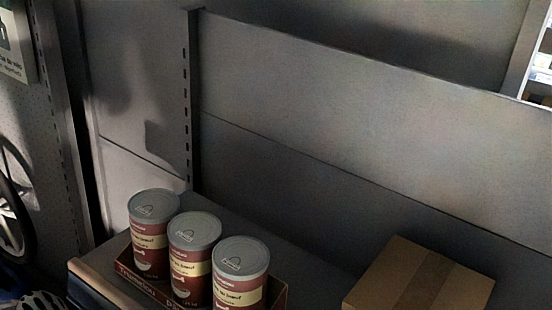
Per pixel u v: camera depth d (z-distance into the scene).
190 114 1.175
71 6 1.487
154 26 1.328
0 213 1.869
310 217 1.116
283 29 1.079
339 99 0.940
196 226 0.908
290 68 0.980
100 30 1.480
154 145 1.553
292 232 1.172
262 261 0.841
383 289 0.811
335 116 0.961
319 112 0.981
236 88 1.091
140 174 1.672
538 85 4.233
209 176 1.277
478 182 0.838
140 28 1.366
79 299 1.050
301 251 1.120
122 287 0.999
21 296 2.081
